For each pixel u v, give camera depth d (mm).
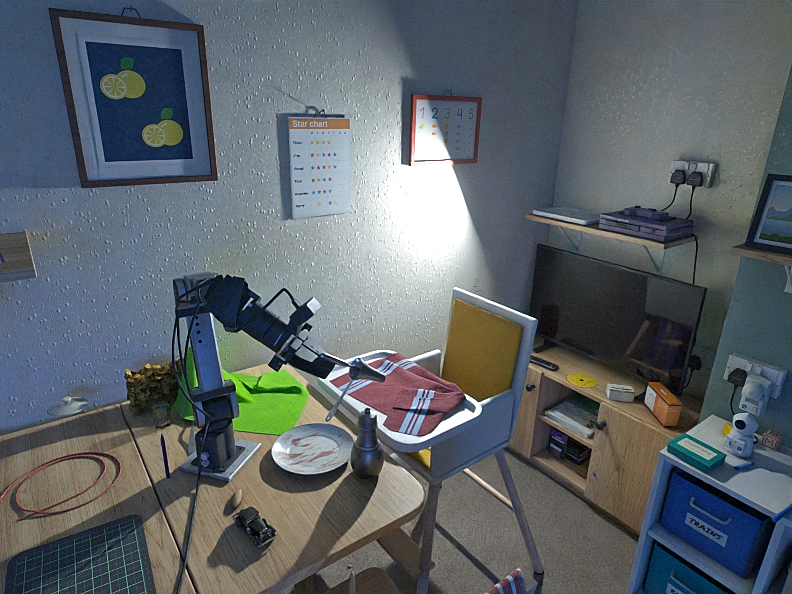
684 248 1954
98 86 1215
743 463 1438
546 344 2371
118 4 1199
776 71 1626
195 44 1311
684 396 2008
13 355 1275
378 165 1758
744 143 1732
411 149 1805
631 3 1945
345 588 1225
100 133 1244
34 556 941
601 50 2073
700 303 1781
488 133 2022
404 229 1907
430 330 2147
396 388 1524
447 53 1796
